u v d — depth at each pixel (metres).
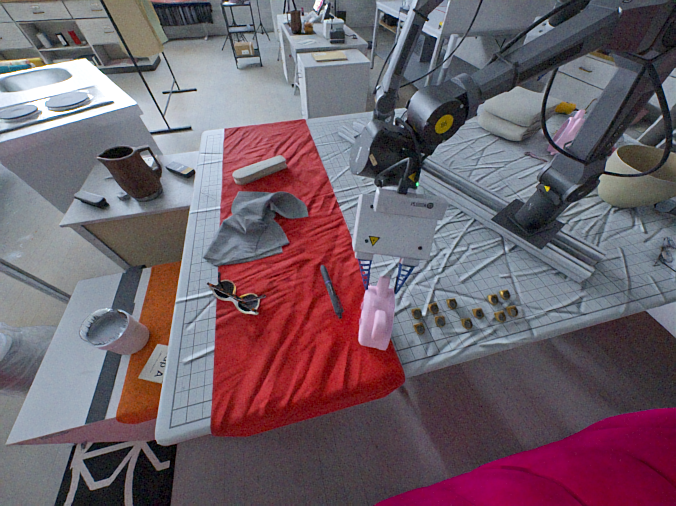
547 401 1.210
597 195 0.726
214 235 0.634
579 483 0.584
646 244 0.611
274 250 0.599
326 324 0.487
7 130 1.008
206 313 0.504
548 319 0.493
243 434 0.486
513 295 0.526
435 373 1.288
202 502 0.998
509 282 0.545
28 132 1.006
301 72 2.281
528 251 0.596
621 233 0.634
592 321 0.492
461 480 0.785
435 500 0.644
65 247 1.814
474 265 0.574
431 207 0.303
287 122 1.006
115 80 3.890
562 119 1.023
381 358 0.448
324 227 0.648
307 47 2.349
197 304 0.516
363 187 0.751
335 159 0.845
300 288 0.537
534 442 1.112
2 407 1.200
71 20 3.487
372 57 4.045
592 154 0.411
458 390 1.240
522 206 0.599
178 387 0.421
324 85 2.241
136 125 1.227
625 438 0.700
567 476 0.607
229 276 0.557
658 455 0.612
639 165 0.697
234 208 0.681
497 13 2.438
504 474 0.703
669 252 0.574
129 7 2.355
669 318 1.049
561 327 0.483
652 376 1.277
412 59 3.758
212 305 0.514
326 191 0.739
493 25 2.511
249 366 0.441
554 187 0.512
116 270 1.688
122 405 0.655
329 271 0.564
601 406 1.196
